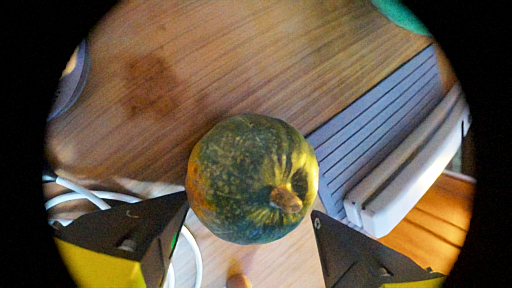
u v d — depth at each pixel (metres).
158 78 0.095
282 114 0.129
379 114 0.164
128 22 0.081
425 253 0.886
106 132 0.091
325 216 0.112
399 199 0.142
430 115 0.198
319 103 0.139
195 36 0.096
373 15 0.138
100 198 0.098
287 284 0.182
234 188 0.075
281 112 0.129
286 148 0.082
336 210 0.175
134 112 0.094
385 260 0.073
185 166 0.113
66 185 0.081
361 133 0.162
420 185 0.151
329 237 0.095
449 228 0.892
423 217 1.035
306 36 0.121
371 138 0.169
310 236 0.175
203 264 0.136
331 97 0.142
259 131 0.080
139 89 0.092
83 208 0.095
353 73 0.145
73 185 0.083
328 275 0.090
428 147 0.163
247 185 0.076
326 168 0.155
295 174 0.088
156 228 0.066
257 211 0.082
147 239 0.058
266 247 0.156
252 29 0.106
